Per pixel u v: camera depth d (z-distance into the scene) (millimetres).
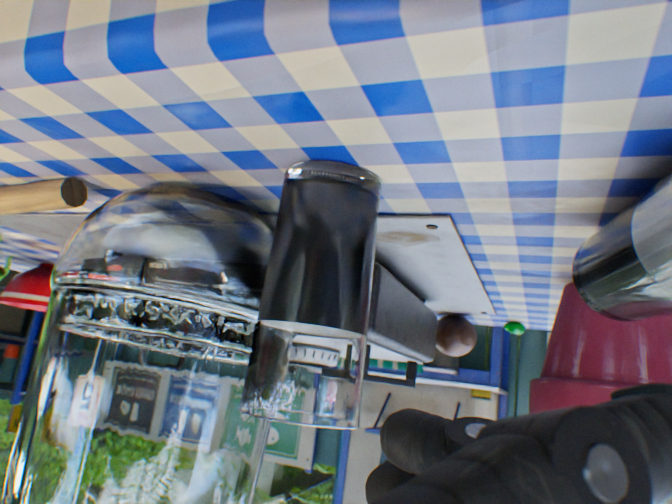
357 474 2232
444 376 1752
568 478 62
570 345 433
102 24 216
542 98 198
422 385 2232
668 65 170
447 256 427
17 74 238
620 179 255
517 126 220
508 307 637
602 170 249
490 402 2010
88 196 413
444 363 1813
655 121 202
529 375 2153
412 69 191
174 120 259
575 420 66
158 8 205
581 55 171
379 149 260
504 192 291
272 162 294
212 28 194
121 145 300
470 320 784
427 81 197
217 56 200
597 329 421
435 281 529
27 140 313
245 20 188
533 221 330
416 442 112
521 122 216
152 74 219
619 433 68
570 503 60
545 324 725
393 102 215
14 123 291
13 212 395
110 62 217
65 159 337
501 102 204
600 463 64
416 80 198
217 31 193
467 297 589
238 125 255
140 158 316
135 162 324
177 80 221
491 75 188
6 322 3151
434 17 164
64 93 247
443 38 172
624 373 397
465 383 1709
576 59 173
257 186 337
